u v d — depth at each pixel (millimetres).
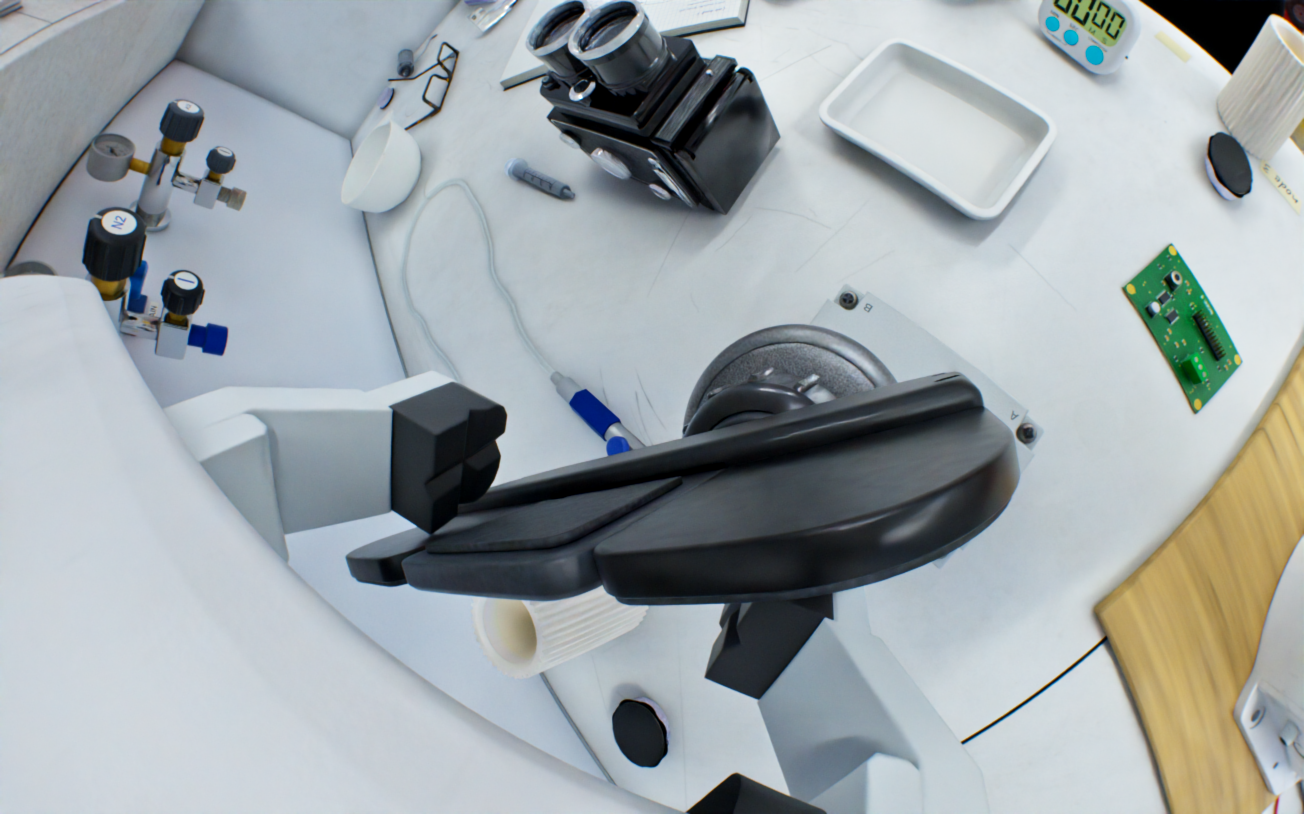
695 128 223
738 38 309
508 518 53
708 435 72
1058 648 172
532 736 270
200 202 253
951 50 228
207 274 271
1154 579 143
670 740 268
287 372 308
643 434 304
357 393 54
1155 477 158
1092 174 184
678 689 271
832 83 269
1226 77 107
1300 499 87
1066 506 184
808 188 271
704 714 260
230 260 304
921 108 236
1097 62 163
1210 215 138
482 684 274
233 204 283
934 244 232
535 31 214
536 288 366
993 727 180
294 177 468
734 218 292
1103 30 144
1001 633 190
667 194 289
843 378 121
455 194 449
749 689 52
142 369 181
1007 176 209
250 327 294
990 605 196
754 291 280
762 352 132
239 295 297
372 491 57
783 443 51
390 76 642
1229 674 98
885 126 247
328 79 564
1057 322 195
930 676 204
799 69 281
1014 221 209
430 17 591
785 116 283
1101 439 178
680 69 216
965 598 204
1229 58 135
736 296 286
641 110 219
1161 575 141
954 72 213
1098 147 180
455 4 597
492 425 67
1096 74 175
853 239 255
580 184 360
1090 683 157
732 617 56
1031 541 191
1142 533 158
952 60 209
